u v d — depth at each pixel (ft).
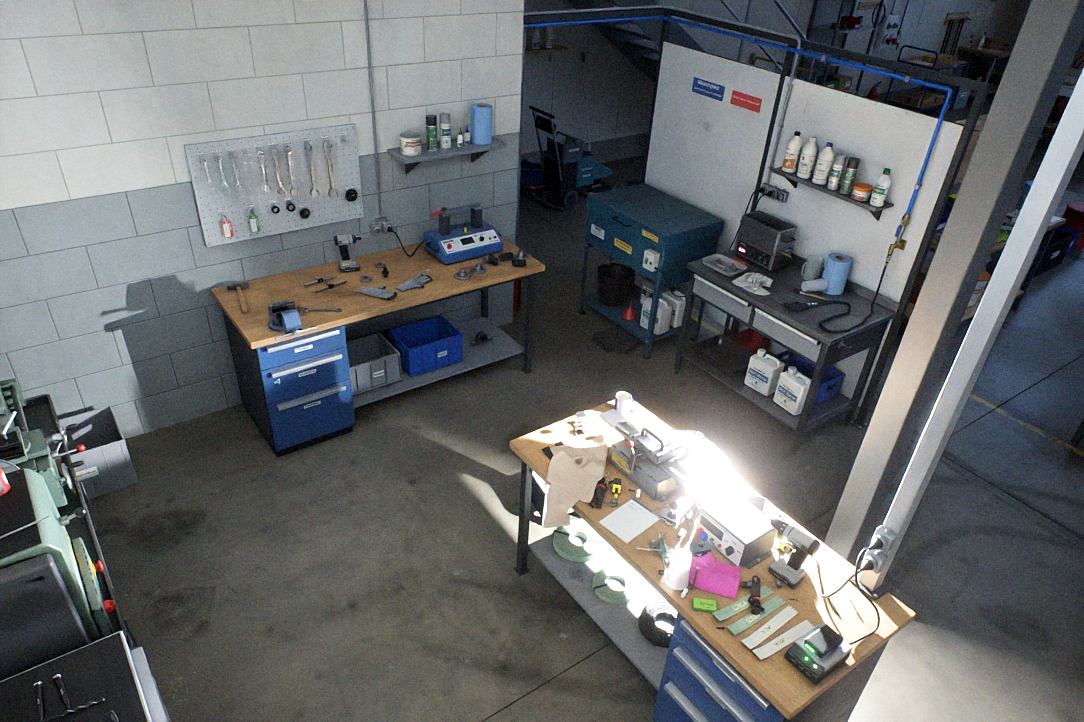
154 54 12.048
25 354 13.133
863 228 15.217
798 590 9.145
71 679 7.225
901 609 8.994
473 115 15.465
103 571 9.194
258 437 15.264
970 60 43.162
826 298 15.369
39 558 7.332
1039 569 13.489
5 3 10.687
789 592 9.111
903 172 14.202
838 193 14.870
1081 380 18.868
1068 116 6.046
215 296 14.285
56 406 13.886
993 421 17.187
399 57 14.415
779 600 8.991
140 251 13.405
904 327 20.617
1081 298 22.744
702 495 9.889
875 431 10.927
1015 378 18.769
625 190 18.806
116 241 13.091
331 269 15.407
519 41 15.745
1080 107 5.963
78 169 12.220
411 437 15.539
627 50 28.293
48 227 12.379
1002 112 8.331
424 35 14.494
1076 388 18.547
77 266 12.924
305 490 14.085
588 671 11.263
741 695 8.567
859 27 33.762
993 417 17.319
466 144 15.675
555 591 12.465
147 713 6.999
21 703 6.999
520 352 17.498
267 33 12.860
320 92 13.870
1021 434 16.835
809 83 15.226
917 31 38.787
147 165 12.784
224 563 12.555
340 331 14.043
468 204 17.025
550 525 10.178
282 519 13.447
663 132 18.878
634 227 17.338
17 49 11.017
